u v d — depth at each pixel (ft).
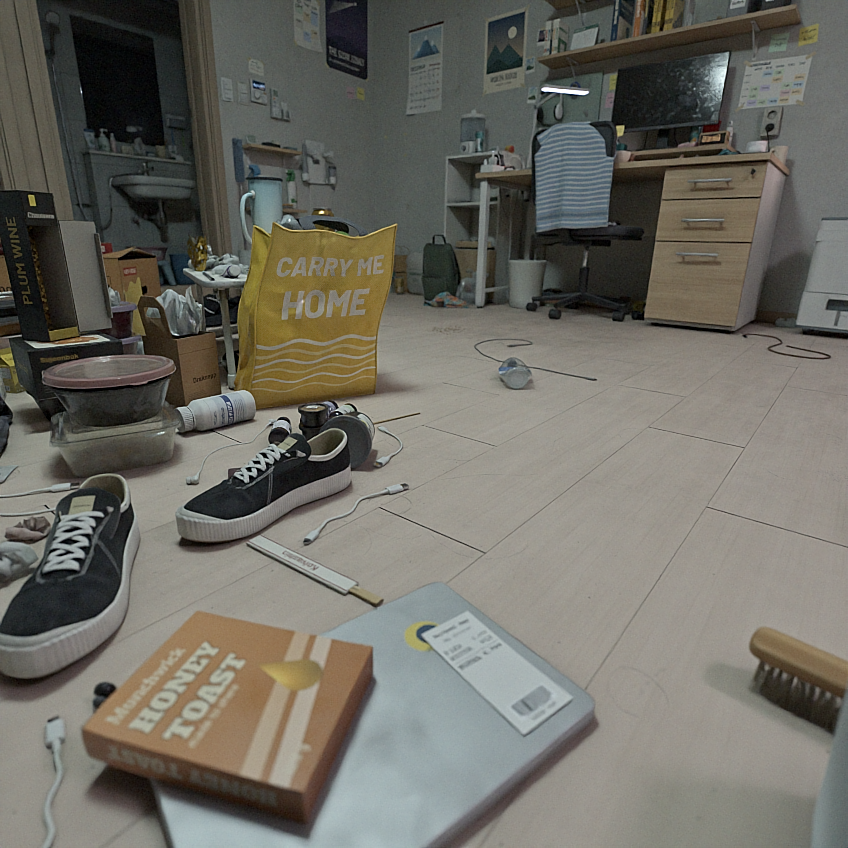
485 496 2.652
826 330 7.567
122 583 1.778
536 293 10.236
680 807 1.190
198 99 10.009
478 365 5.474
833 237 7.273
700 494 2.710
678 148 8.575
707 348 6.620
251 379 3.832
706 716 1.425
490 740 1.287
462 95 11.573
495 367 5.400
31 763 1.262
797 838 1.127
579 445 3.346
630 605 1.865
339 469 2.627
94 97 13.025
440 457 3.123
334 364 4.073
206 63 9.809
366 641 1.602
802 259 8.512
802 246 8.471
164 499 2.563
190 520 2.120
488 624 1.682
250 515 2.231
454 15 11.238
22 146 8.021
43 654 1.449
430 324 8.131
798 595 1.930
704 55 8.352
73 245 3.558
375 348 4.254
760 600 1.900
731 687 1.521
